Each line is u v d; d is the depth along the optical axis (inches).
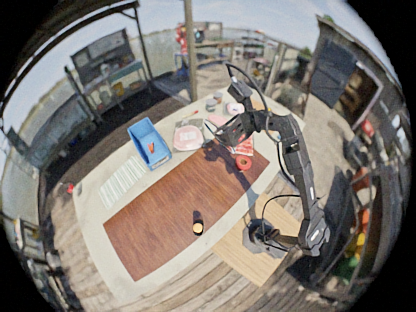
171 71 130.68
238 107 34.90
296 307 18.20
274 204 25.95
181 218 20.12
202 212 20.64
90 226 18.00
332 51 51.69
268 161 25.52
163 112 88.23
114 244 16.74
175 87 109.33
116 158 27.23
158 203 21.55
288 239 12.83
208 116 32.80
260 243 18.91
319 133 75.66
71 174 61.61
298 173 7.40
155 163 24.18
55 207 46.26
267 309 22.83
